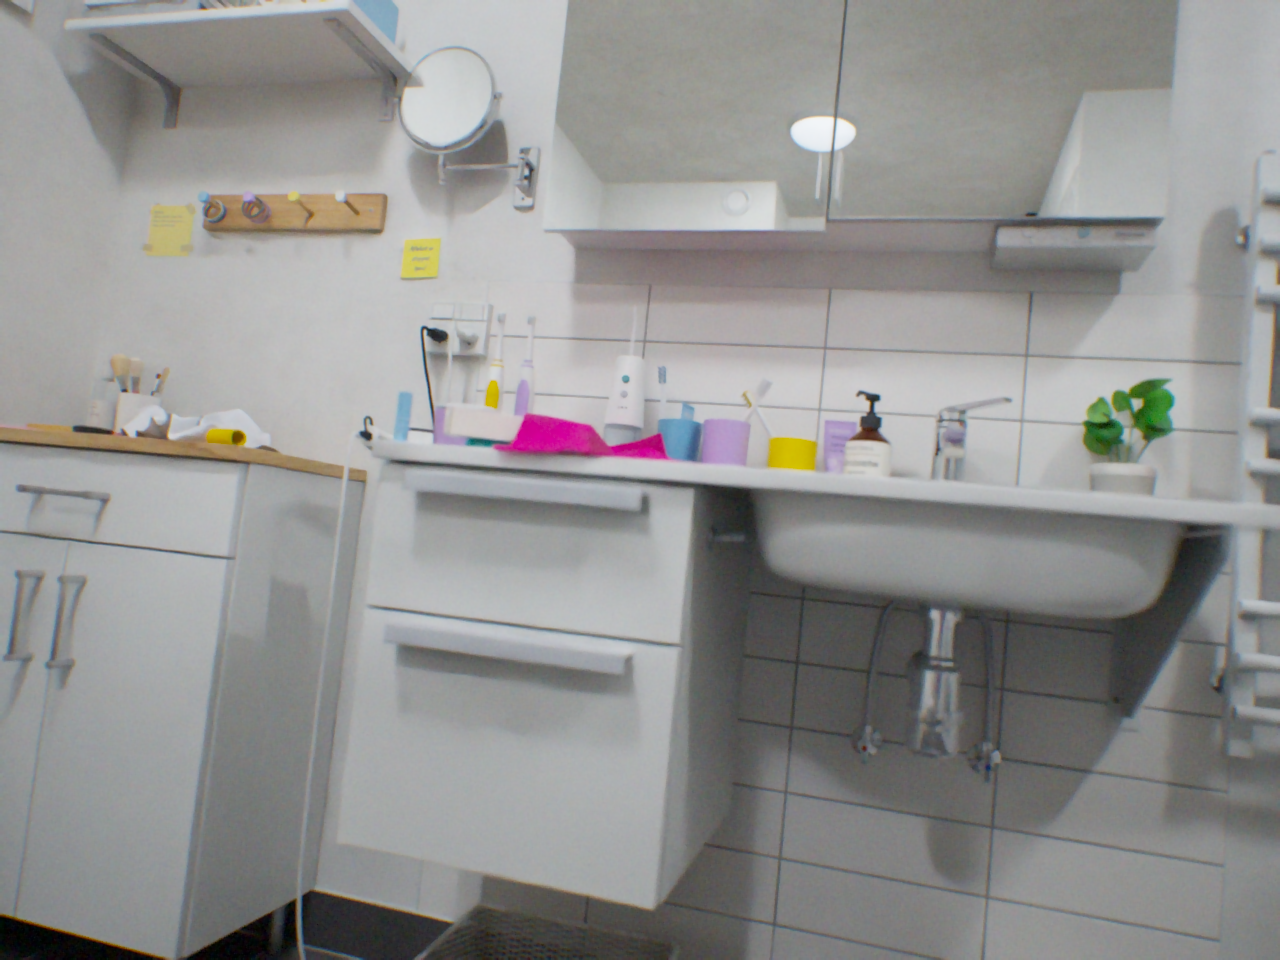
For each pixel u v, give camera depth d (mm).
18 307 1726
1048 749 1360
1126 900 1315
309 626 1579
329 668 1644
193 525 1398
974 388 1434
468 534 1132
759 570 1496
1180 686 1322
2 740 1455
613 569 1079
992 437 1420
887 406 1466
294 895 1597
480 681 1110
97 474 1454
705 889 1472
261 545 1444
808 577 1071
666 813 1056
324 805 1667
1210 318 1356
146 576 1412
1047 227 1308
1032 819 1356
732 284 1553
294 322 1779
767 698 1474
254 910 1497
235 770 1427
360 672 1153
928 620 1185
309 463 1537
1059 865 1342
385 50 1670
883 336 1478
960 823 1382
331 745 1668
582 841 1058
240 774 1439
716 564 1211
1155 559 975
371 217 1737
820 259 1520
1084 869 1333
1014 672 1381
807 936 1424
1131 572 972
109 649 1417
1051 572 982
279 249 1804
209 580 1381
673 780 1065
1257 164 1301
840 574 1049
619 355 1594
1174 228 1382
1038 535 982
